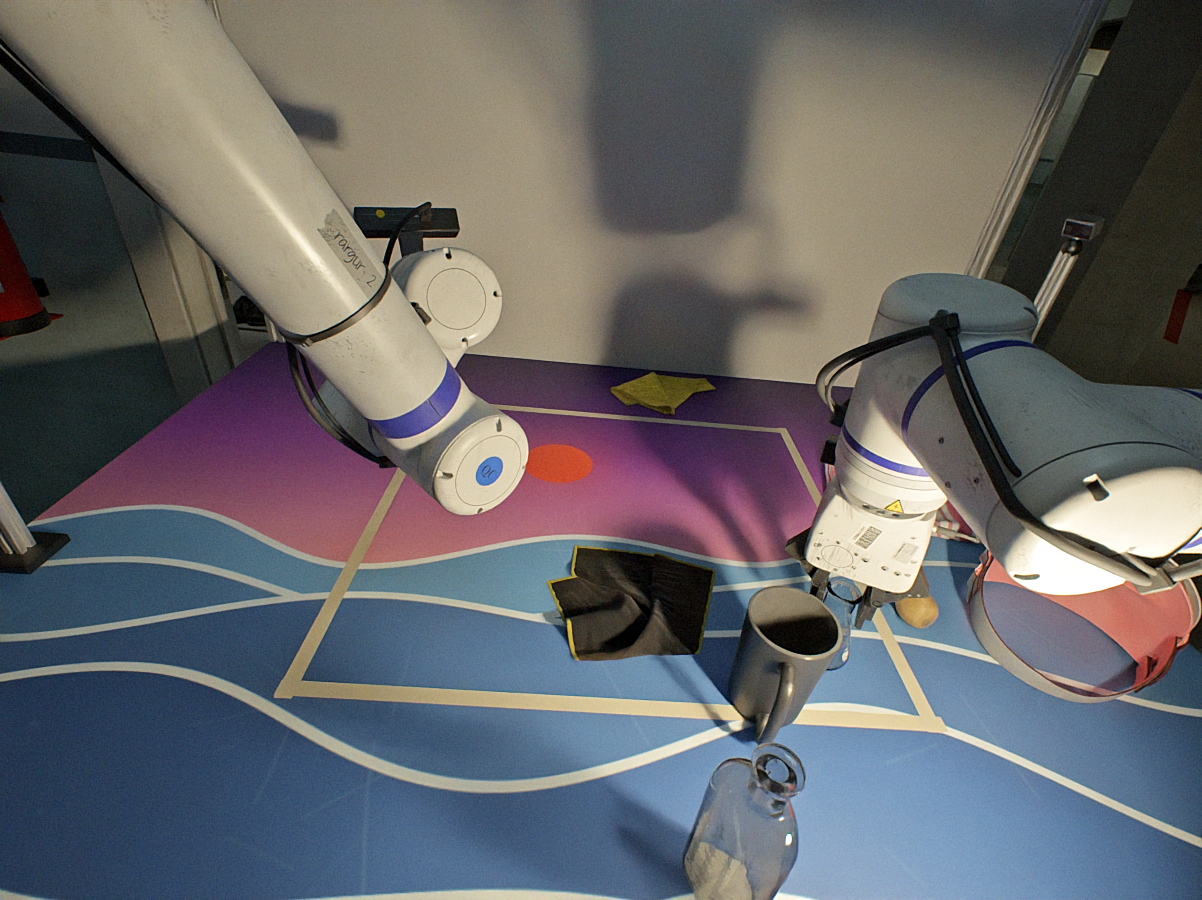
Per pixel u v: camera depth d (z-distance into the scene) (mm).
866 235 1143
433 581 695
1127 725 618
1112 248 3480
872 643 680
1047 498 279
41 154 1170
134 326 1367
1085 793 548
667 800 505
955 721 601
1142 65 3314
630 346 1268
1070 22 958
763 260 1168
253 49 971
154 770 485
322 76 993
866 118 1032
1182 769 580
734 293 1205
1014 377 329
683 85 1003
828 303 1218
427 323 553
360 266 375
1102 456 272
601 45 971
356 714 544
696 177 1083
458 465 476
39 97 320
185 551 697
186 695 543
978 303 384
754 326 1245
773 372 1305
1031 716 616
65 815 450
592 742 543
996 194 1103
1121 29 3483
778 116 1030
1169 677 681
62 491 1652
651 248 1154
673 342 1264
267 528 744
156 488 789
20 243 1270
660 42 970
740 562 778
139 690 543
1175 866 500
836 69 992
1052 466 283
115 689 541
